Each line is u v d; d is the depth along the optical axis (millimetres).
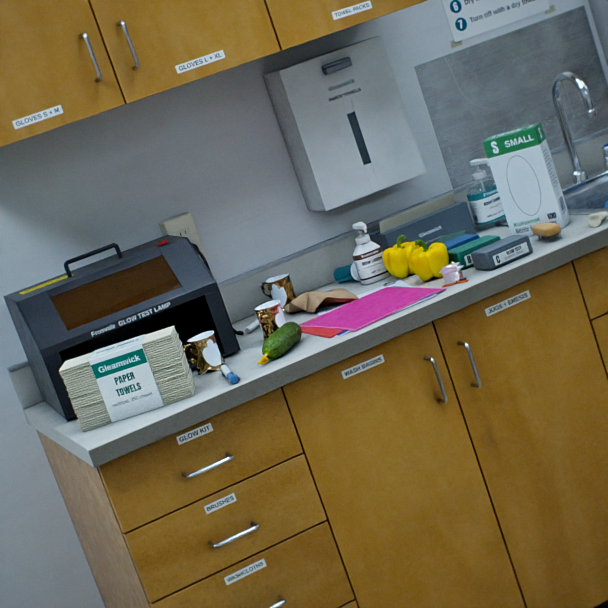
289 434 2898
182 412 2775
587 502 3176
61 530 3338
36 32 2929
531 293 3095
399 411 2989
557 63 3775
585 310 3149
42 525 3321
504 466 3092
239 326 3388
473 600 3080
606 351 3175
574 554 3170
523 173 3257
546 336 3115
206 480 2836
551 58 3768
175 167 3397
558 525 3151
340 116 3426
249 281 3462
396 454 2992
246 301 3462
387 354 2972
